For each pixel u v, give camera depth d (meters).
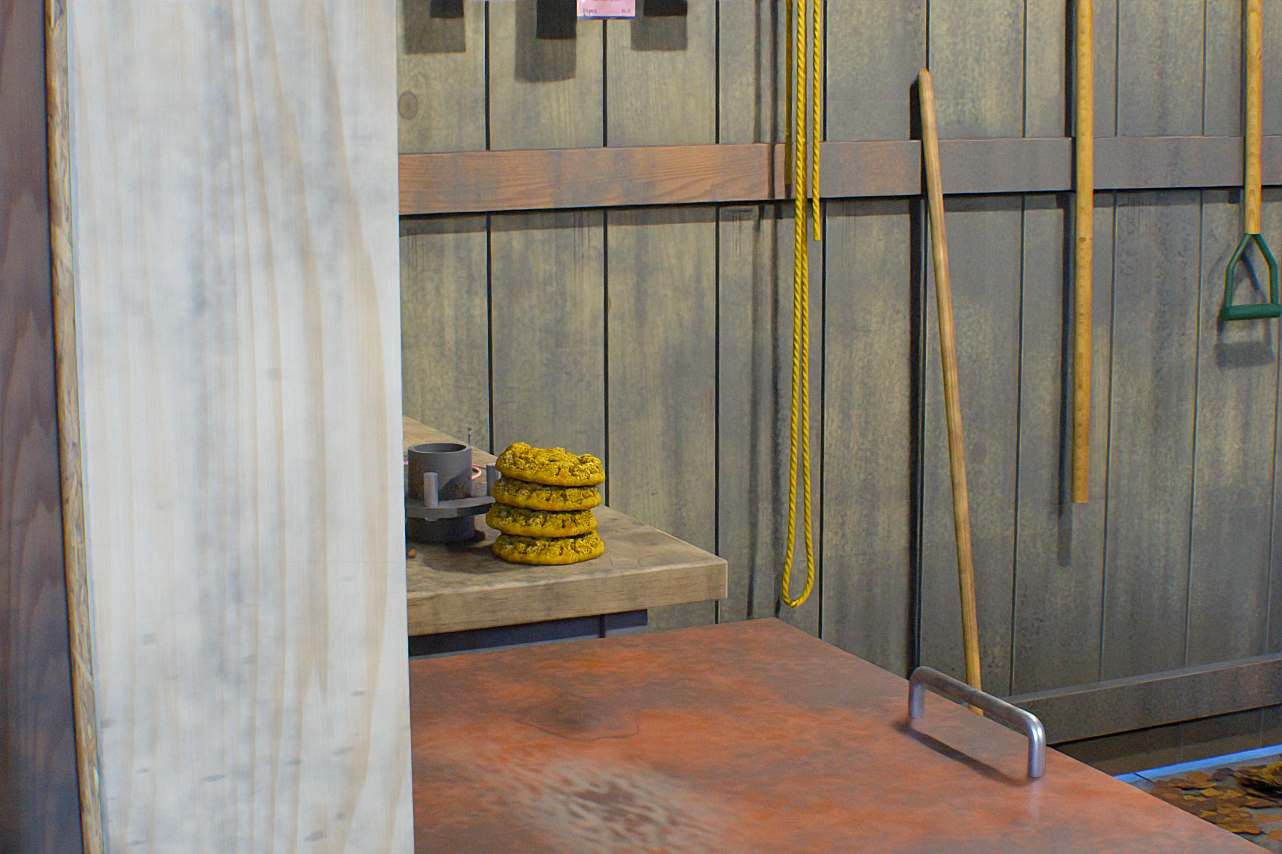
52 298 1.004
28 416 1.007
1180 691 4.261
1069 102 3.996
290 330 0.993
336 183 0.991
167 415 0.976
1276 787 4.213
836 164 3.777
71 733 1.037
